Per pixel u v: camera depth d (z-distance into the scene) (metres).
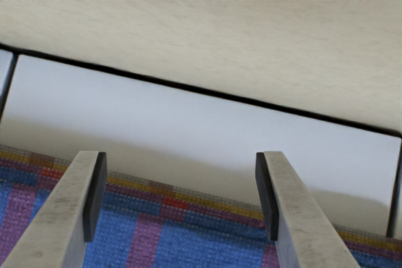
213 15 0.219
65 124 0.307
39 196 0.277
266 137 0.310
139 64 0.300
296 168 0.308
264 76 0.276
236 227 0.280
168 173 0.305
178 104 0.311
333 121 0.326
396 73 0.236
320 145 0.310
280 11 0.203
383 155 0.310
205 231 0.277
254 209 0.296
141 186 0.288
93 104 0.309
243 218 0.283
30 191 0.277
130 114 0.309
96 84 0.311
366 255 0.280
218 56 0.262
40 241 0.129
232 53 0.254
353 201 0.306
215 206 0.288
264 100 0.315
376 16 0.191
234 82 0.295
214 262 0.274
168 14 0.227
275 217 0.148
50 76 0.311
